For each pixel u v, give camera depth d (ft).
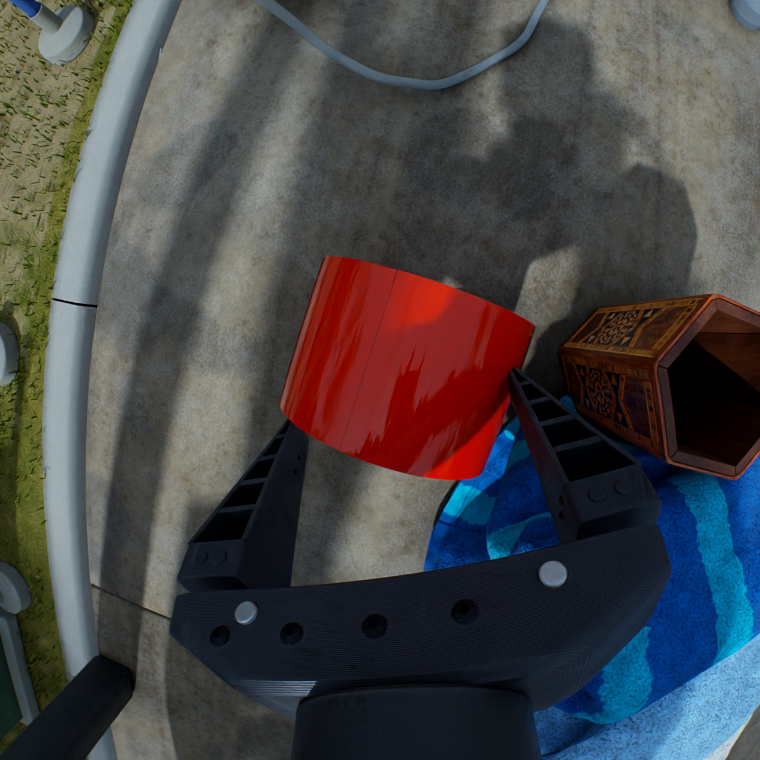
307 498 0.799
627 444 0.570
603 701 0.396
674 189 0.700
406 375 0.442
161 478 0.817
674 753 0.433
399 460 0.453
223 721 0.885
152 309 0.783
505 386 0.497
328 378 0.469
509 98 0.705
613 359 0.506
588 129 0.701
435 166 0.727
